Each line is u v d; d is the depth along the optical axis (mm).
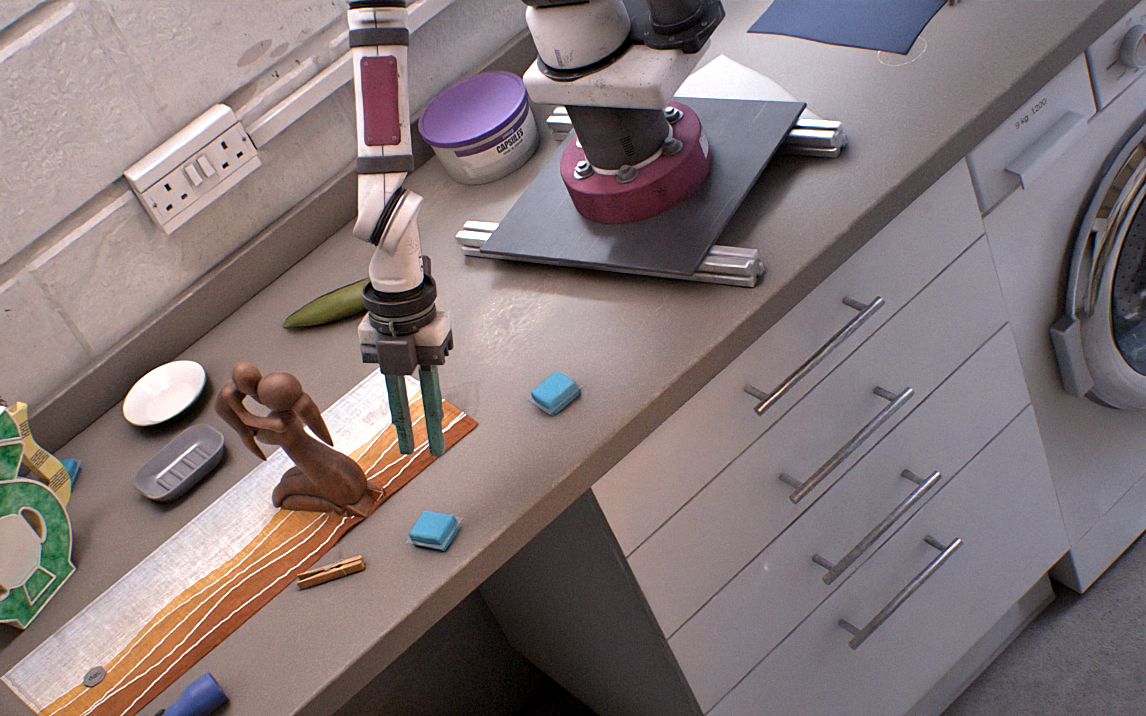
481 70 2432
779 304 2008
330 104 2337
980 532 2445
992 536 2465
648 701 2392
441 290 2213
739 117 2187
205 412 2203
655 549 2077
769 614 2239
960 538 2423
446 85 2433
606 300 2088
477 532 1889
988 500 2431
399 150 1706
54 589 2054
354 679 1828
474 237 2212
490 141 2300
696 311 2019
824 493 2224
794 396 2128
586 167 2124
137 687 1899
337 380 2157
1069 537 2620
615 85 1988
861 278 2126
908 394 2183
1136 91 2352
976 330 2289
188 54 2197
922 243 2170
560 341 2064
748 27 2392
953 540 2355
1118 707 2563
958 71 2166
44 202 2151
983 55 2171
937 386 2286
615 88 1991
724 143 2160
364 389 2124
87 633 1987
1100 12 2164
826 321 2116
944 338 2257
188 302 2289
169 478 2124
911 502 2259
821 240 2031
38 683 1957
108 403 2271
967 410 2335
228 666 1875
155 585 2005
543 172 2248
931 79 2173
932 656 2479
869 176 2082
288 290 2328
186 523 2064
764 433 2121
